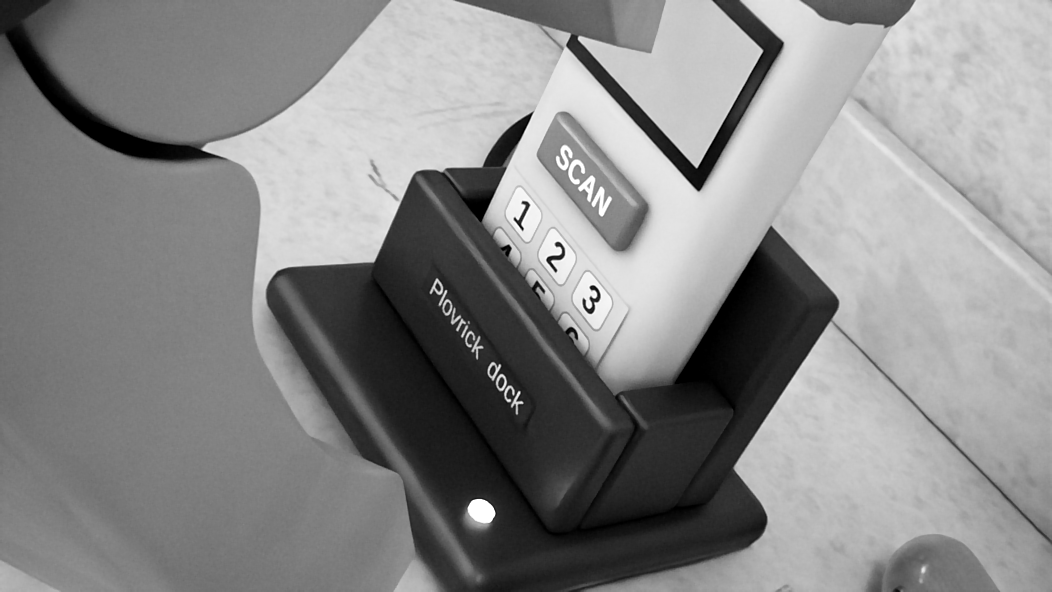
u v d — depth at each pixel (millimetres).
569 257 364
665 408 354
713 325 370
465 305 377
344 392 376
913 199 496
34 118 85
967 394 489
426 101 529
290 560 129
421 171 391
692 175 331
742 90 319
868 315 513
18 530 115
